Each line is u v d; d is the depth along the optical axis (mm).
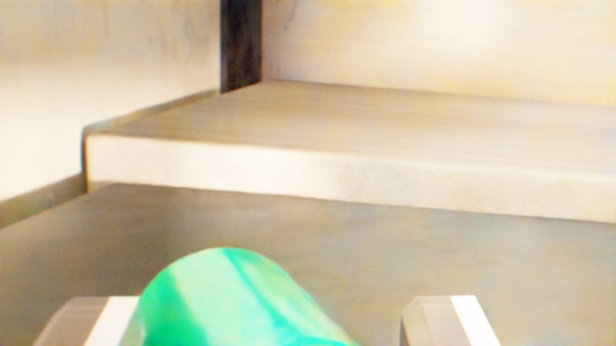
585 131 919
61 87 730
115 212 654
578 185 729
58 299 493
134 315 123
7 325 456
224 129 791
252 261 137
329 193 736
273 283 128
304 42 1111
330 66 1116
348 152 739
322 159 731
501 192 732
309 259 587
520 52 1107
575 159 781
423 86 1118
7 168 673
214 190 731
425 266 590
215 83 1011
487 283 568
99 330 115
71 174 754
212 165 734
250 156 732
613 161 785
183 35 928
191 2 939
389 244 629
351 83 1119
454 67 1113
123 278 530
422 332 123
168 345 121
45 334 114
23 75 682
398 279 563
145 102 863
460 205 735
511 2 1096
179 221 644
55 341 111
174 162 734
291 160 731
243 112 878
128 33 823
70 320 117
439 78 1115
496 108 1020
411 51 1110
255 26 1088
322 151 735
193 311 123
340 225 664
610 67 1108
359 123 868
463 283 565
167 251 581
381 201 736
